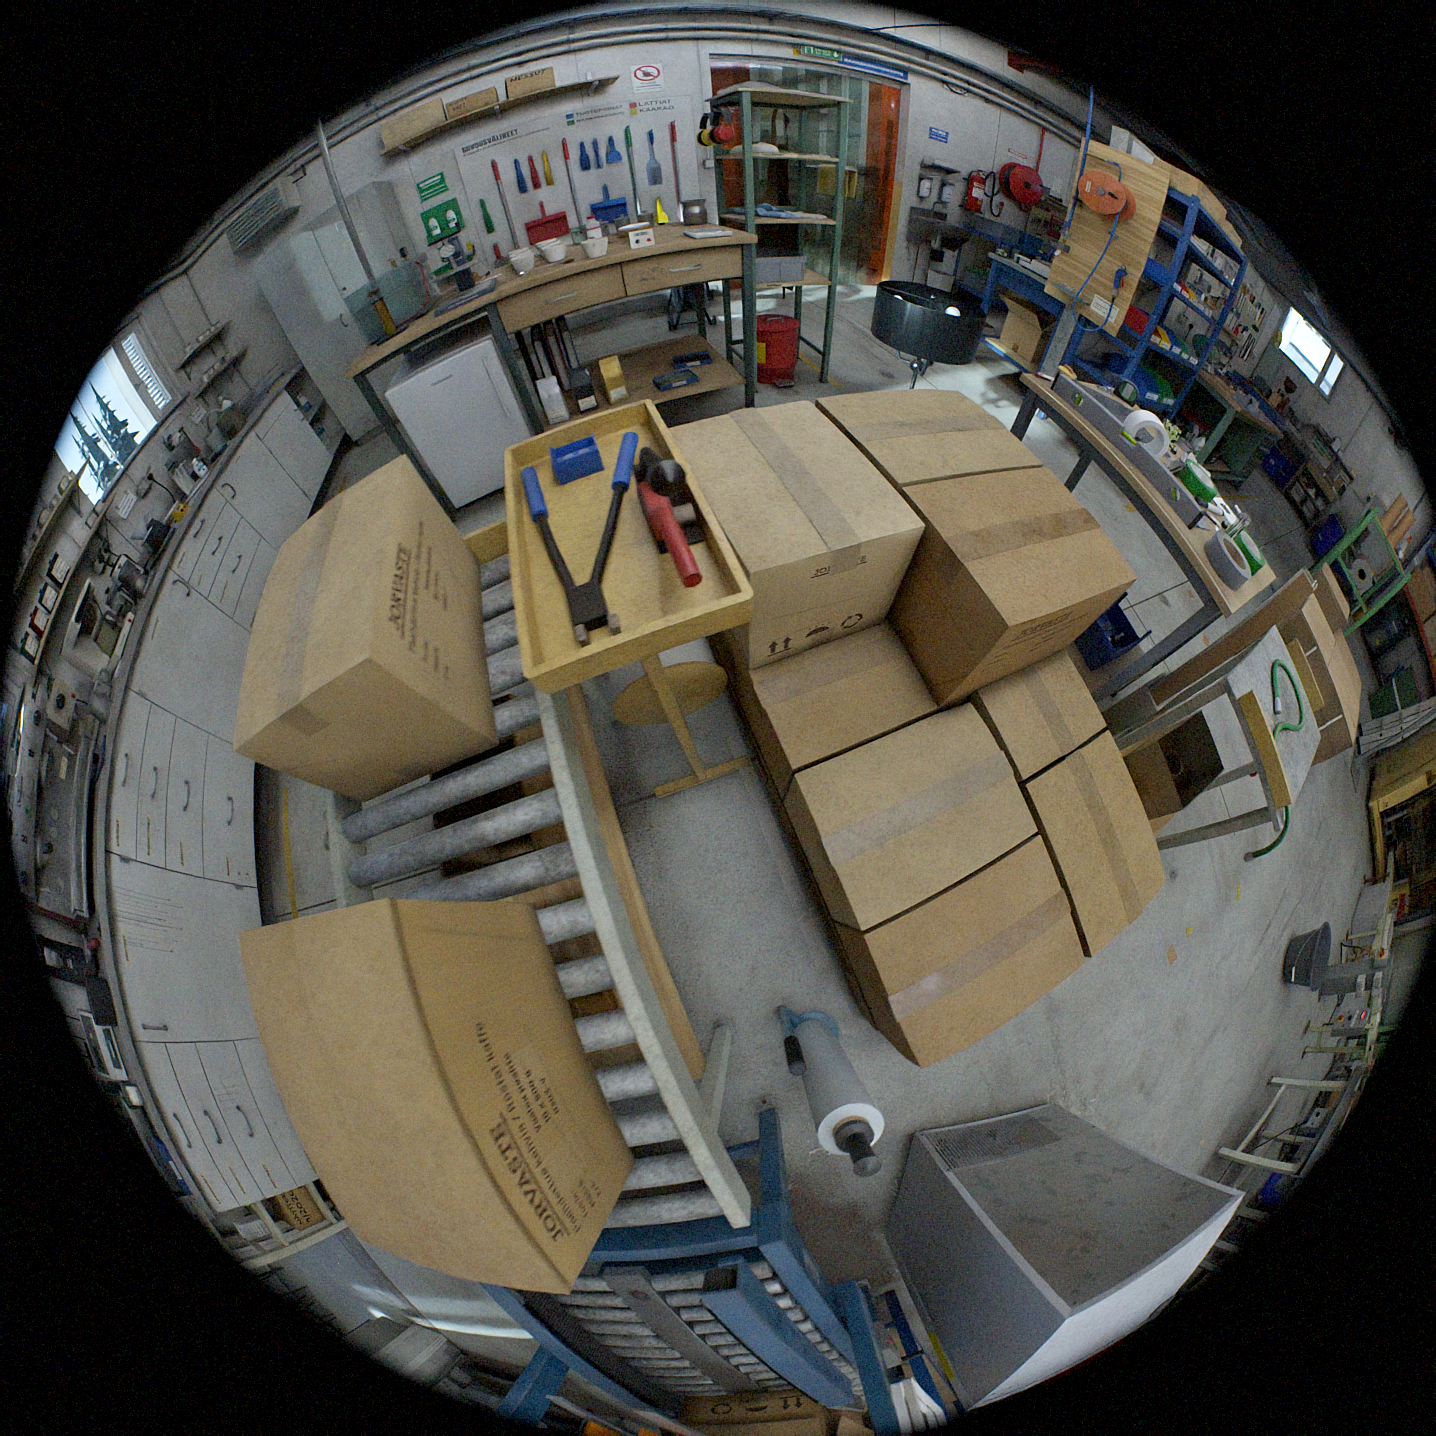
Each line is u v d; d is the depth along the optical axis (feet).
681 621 1.529
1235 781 3.556
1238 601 1.507
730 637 3.033
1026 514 2.025
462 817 2.599
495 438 4.638
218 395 3.019
